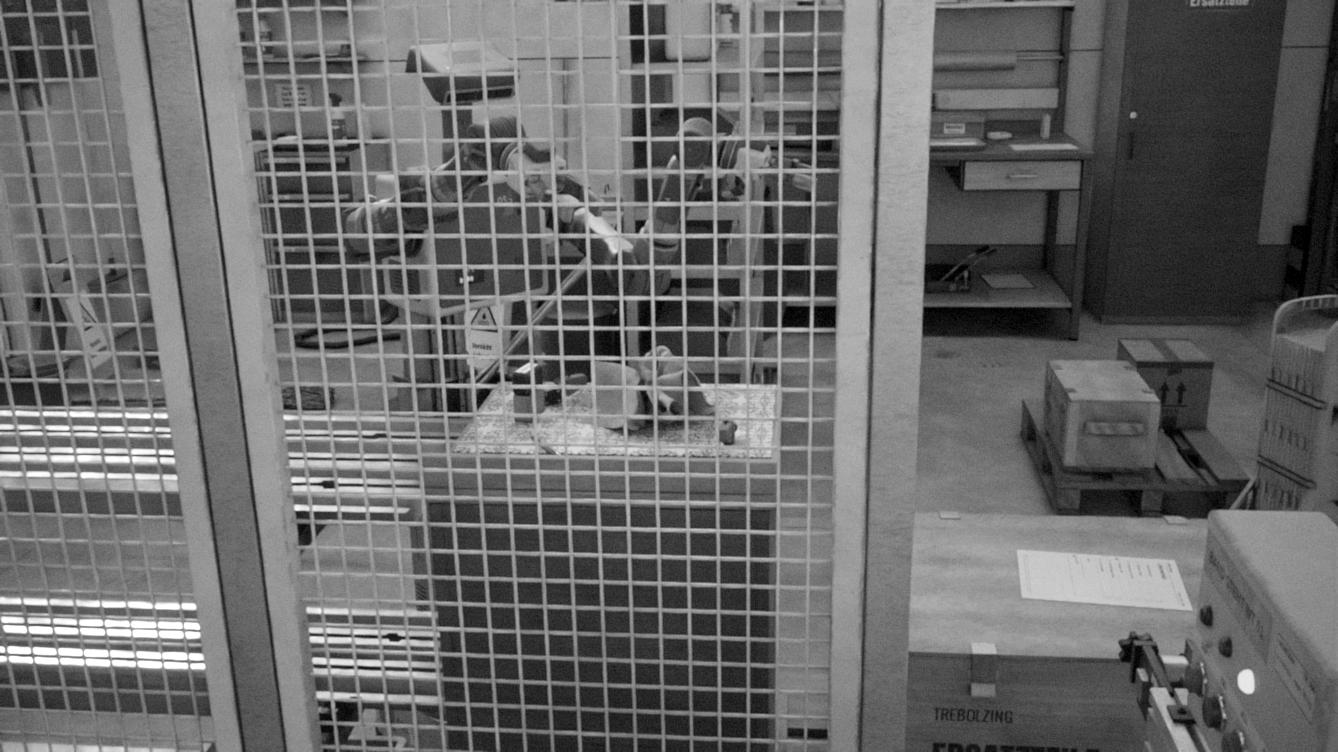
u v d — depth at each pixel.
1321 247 6.634
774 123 6.824
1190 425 4.663
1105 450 4.249
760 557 1.891
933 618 2.345
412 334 2.807
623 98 4.007
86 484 1.957
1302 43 6.486
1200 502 4.408
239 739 1.907
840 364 1.634
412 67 2.514
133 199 6.875
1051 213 6.814
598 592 1.937
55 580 4.034
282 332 6.736
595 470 1.731
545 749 2.032
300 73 7.072
